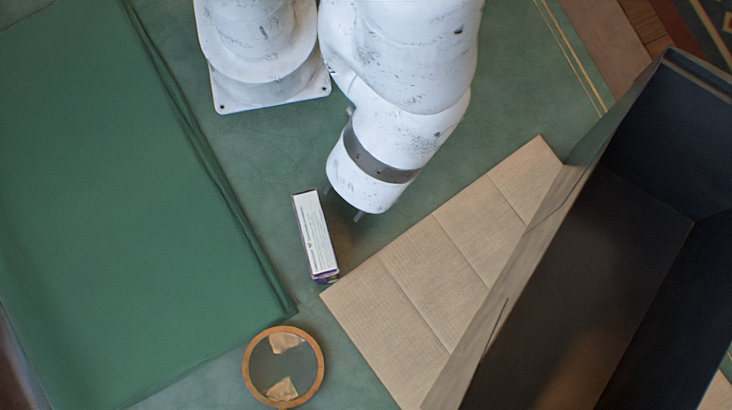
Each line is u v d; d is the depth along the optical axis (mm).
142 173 829
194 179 826
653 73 580
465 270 812
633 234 817
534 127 845
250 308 801
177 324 799
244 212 827
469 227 821
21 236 815
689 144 678
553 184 810
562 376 790
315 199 756
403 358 796
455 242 818
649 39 1811
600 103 850
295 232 824
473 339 688
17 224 818
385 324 802
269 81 775
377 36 453
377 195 686
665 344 700
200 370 797
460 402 542
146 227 818
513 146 841
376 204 695
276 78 776
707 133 643
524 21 868
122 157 832
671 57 592
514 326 799
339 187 700
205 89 852
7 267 797
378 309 805
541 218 734
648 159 753
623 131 732
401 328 801
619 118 608
